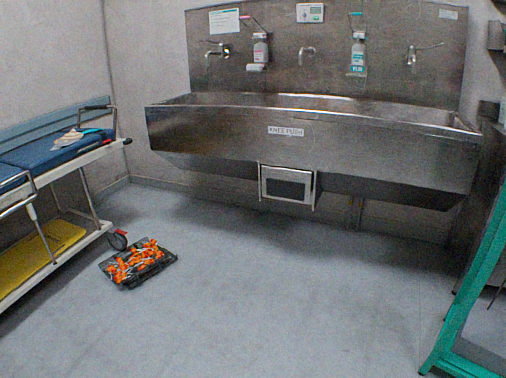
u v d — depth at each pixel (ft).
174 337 4.002
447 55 3.890
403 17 3.914
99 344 3.775
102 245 6.070
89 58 6.504
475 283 2.304
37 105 5.476
